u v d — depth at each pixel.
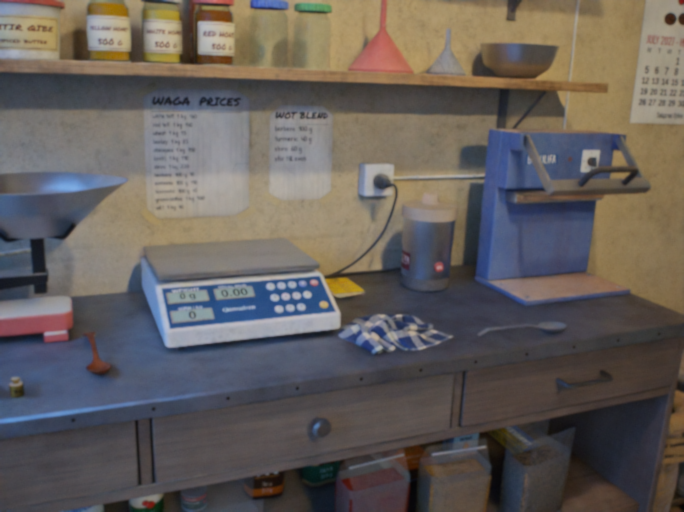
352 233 1.614
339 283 1.531
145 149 1.379
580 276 1.640
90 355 1.110
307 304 1.238
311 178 1.535
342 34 1.480
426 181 1.655
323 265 1.606
